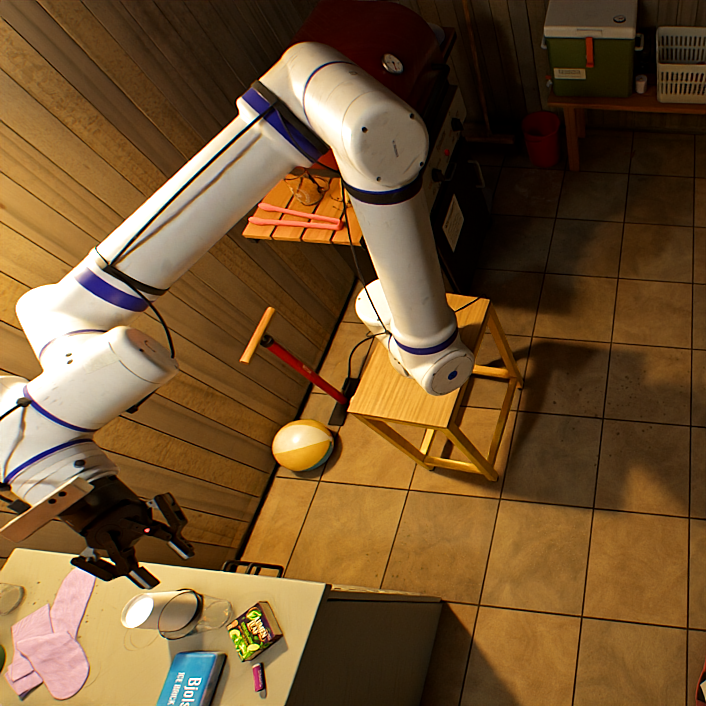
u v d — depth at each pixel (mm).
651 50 2544
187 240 750
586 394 2138
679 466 1976
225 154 736
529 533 1861
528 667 1652
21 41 1087
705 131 2953
